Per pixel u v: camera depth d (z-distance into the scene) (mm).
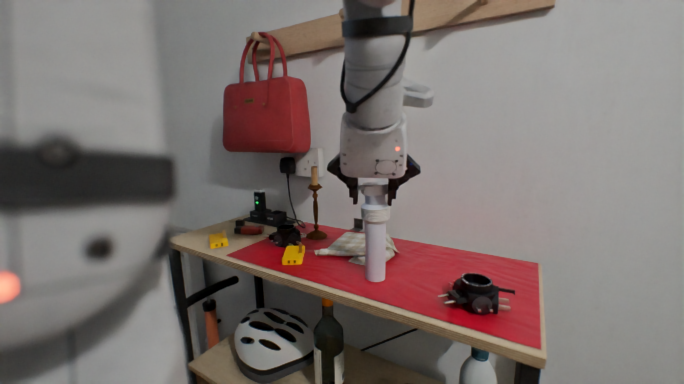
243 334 859
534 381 393
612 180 571
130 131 104
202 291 1027
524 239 667
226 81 1072
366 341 947
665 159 529
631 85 535
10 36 81
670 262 549
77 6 90
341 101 845
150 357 146
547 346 680
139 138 106
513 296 511
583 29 556
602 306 614
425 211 774
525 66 611
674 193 531
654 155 536
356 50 327
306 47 853
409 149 767
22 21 82
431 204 762
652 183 543
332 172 497
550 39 583
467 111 682
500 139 657
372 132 393
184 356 167
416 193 778
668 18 498
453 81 686
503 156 660
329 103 867
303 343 833
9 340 92
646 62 521
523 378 400
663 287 560
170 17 1173
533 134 624
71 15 89
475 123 678
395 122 403
